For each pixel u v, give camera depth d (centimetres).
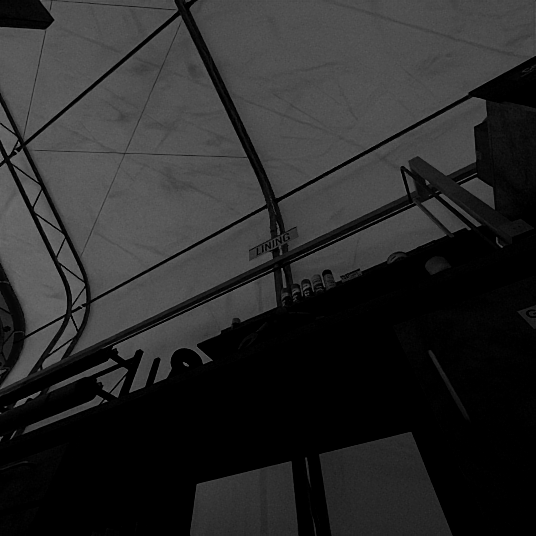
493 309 67.0
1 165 516.6
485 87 123.9
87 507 106.0
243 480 179.2
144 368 316.2
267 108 408.0
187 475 152.7
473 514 47.6
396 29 356.4
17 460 122.7
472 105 326.2
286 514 155.3
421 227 250.9
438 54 348.6
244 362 95.3
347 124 382.3
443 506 50.0
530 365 56.4
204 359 276.1
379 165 349.8
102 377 348.7
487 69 331.1
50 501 98.2
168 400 103.6
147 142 462.7
